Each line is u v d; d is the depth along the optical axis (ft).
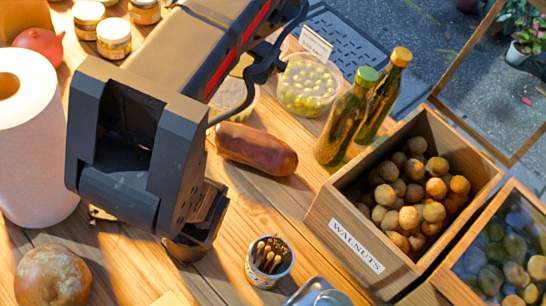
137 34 2.958
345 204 2.057
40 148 1.703
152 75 0.955
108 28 2.686
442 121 2.474
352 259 2.232
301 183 2.535
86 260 2.074
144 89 0.912
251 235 2.305
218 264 2.187
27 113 1.570
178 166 0.936
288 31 1.511
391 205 2.275
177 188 0.968
